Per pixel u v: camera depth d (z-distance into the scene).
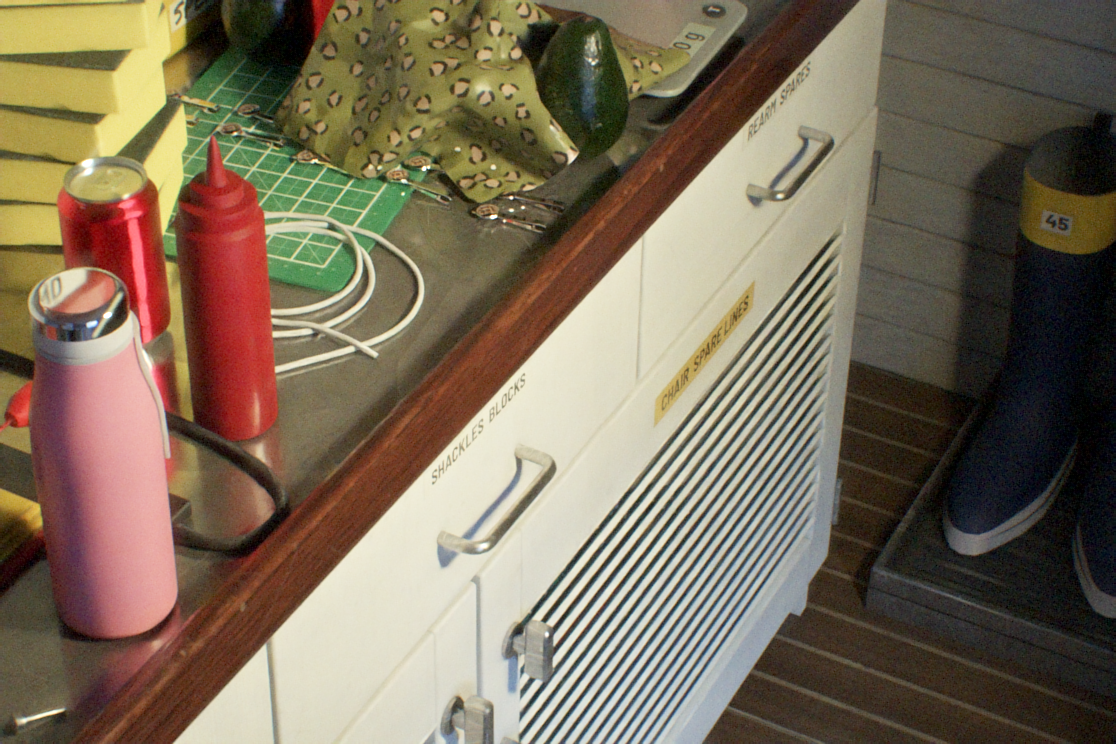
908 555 2.657
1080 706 2.512
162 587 1.327
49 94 1.570
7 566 1.373
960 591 2.604
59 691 1.299
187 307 1.427
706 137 1.790
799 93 2.005
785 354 2.241
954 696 2.522
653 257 1.804
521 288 1.582
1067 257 2.549
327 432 1.489
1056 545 2.674
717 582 2.265
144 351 1.556
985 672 2.552
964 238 2.825
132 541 1.290
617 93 1.715
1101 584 2.550
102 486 1.260
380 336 1.565
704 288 1.934
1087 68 2.623
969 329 2.892
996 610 2.542
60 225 1.507
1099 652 2.498
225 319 1.420
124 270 1.506
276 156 1.751
